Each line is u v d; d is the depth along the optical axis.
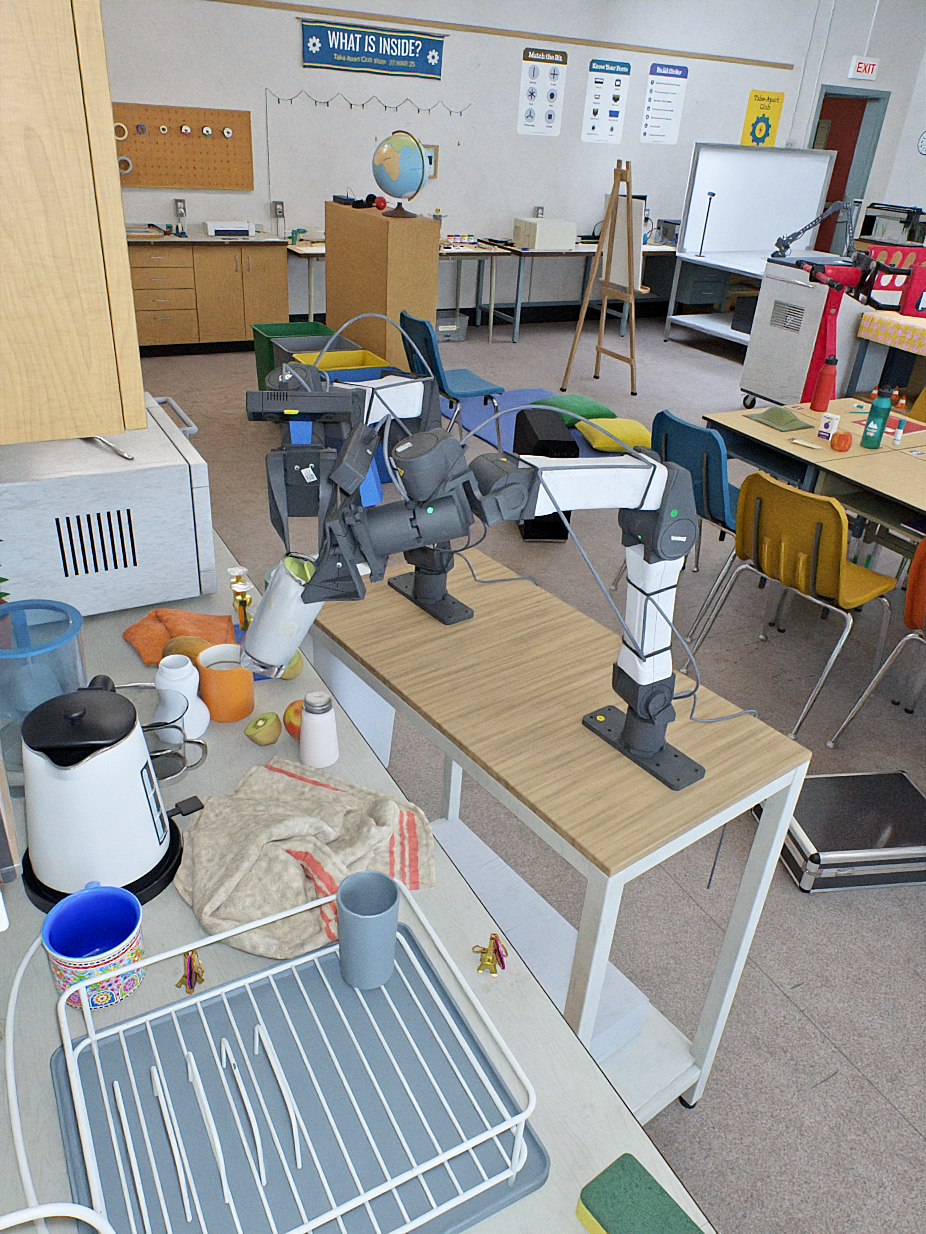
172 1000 0.944
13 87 0.598
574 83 7.676
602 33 7.592
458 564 1.888
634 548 1.193
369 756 1.317
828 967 2.165
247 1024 0.921
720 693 3.180
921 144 9.490
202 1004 0.937
